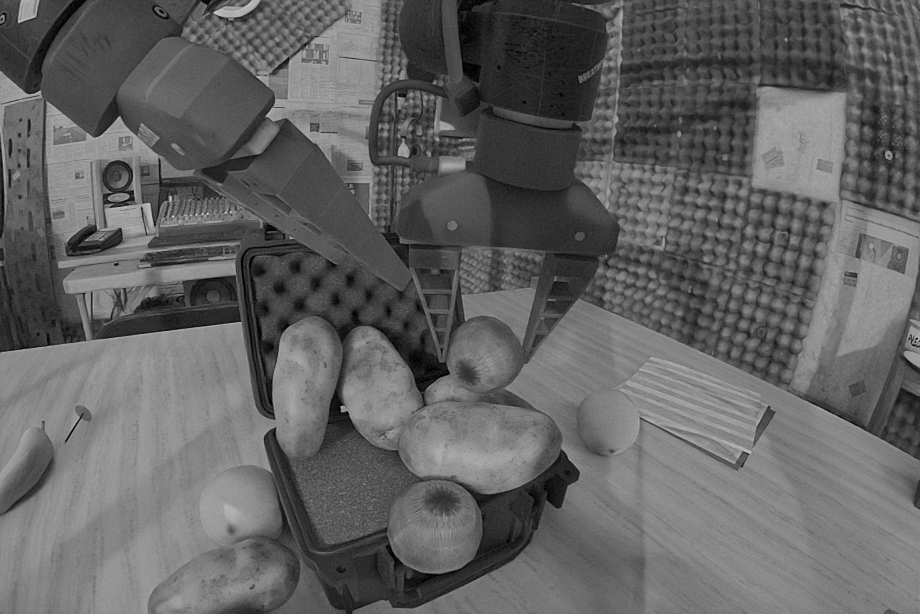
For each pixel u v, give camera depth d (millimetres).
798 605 201
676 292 1399
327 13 1890
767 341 1092
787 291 1027
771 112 990
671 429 447
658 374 581
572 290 264
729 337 1216
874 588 177
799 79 871
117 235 1357
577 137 188
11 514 219
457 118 245
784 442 411
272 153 110
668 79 1269
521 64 162
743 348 1193
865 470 332
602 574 268
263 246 319
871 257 789
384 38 2080
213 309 749
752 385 556
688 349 686
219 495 248
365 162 2290
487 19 169
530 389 540
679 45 1180
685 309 1375
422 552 197
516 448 233
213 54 92
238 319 790
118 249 1277
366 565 225
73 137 1462
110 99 100
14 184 1315
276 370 274
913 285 673
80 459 317
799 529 278
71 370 469
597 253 235
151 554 244
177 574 183
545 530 314
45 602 162
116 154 1611
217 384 493
